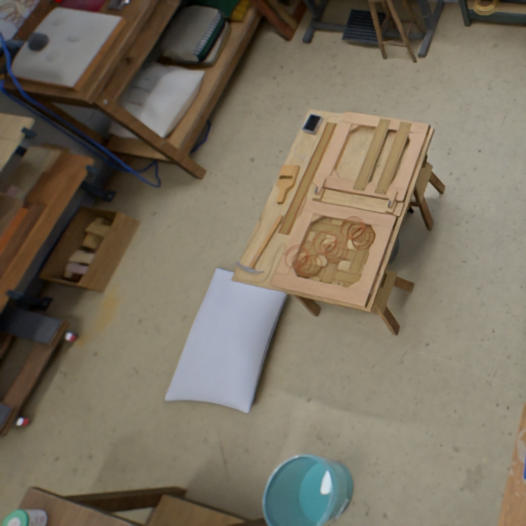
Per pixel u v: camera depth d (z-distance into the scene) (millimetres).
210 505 2528
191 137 3228
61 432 2777
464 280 2801
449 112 3265
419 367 2647
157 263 3111
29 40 2539
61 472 2693
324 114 2596
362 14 3568
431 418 2540
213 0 3490
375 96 3397
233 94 3568
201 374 2597
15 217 2593
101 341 2956
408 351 2688
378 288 2190
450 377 2605
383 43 3390
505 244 2852
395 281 2573
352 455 2524
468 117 3229
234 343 2615
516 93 3251
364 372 2676
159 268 3095
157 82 3156
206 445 2643
